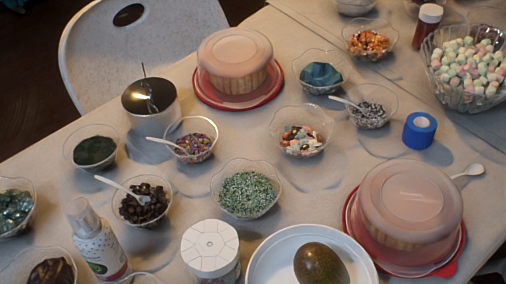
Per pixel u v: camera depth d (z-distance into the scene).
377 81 1.080
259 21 1.240
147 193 0.860
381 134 0.982
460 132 0.975
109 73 1.214
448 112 1.007
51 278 0.745
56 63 2.335
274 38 1.194
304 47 1.166
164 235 0.858
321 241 0.813
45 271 0.780
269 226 0.859
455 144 0.956
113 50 1.212
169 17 1.281
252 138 0.991
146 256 0.833
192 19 1.312
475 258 0.802
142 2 1.226
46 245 0.856
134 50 1.251
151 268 0.819
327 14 1.241
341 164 0.938
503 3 1.239
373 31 1.136
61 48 1.105
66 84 1.126
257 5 2.558
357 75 1.095
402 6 1.252
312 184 0.912
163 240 0.851
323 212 0.872
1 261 0.841
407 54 1.128
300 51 1.158
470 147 0.949
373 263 0.791
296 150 0.936
